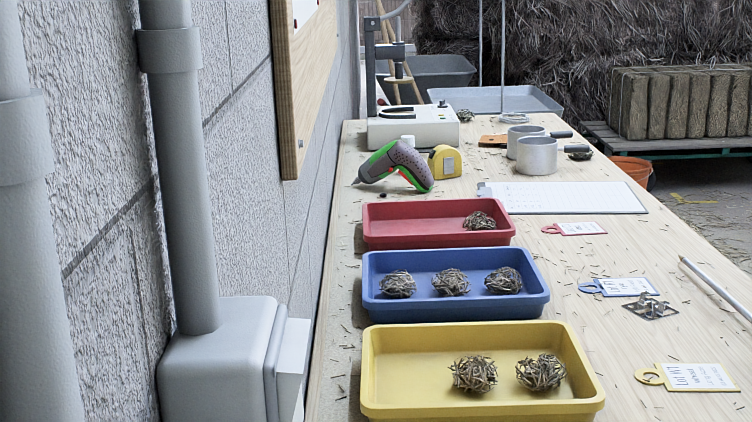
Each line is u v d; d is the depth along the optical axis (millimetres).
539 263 1314
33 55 218
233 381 321
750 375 952
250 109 611
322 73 1263
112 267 278
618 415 881
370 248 1369
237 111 551
